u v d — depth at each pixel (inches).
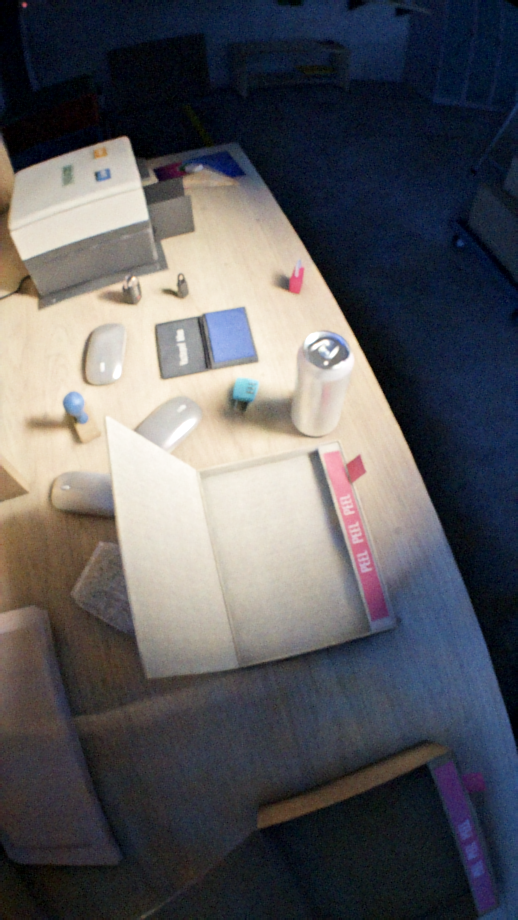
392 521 25.41
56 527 25.52
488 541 60.86
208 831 19.42
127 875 18.12
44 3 58.11
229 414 27.91
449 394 69.36
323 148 95.54
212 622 21.05
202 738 21.40
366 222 84.19
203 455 26.99
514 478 64.17
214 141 97.25
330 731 21.44
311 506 25.68
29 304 31.78
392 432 27.37
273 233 33.75
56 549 25.06
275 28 93.03
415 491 26.02
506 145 103.12
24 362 29.77
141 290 30.91
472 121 108.20
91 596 23.37
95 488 25.33
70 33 76.06
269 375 28.86
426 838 18.64
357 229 83.28
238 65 100.08
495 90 104.45
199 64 99.56
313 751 21.07
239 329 29.49
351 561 24.55
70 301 31.65
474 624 23.18
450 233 83.75
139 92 102.67
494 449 65.91
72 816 18.54
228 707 22.01
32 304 31.76
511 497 63.11
